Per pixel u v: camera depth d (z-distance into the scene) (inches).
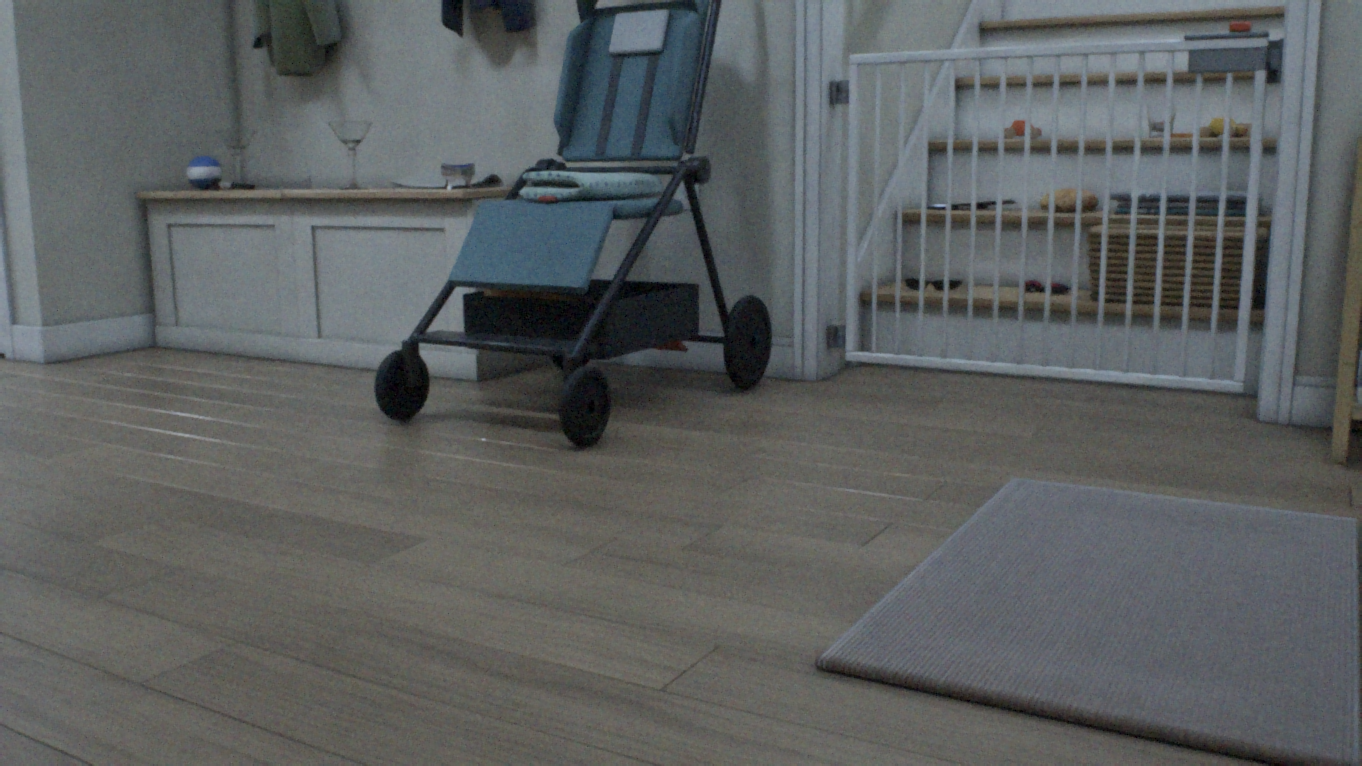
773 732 41.53
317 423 92.99
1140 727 40.46
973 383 107.55
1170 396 100.69
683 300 99.22
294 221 119.99
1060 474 75.70
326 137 136.06
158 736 41.23
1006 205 128.47
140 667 47.07
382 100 130.77
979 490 72.22
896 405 98.03
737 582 56.70
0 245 123.79
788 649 48.74
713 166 111.23
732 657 48.00
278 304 123.69
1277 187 87.01
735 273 111.94
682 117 98.27
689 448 83.77
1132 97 129.19
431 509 69.25
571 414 82.05
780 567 58.78
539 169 104.08
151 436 88.79
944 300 104.24
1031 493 69.71
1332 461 77.59
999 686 43.86
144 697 44.34
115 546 62.50
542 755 40.01
